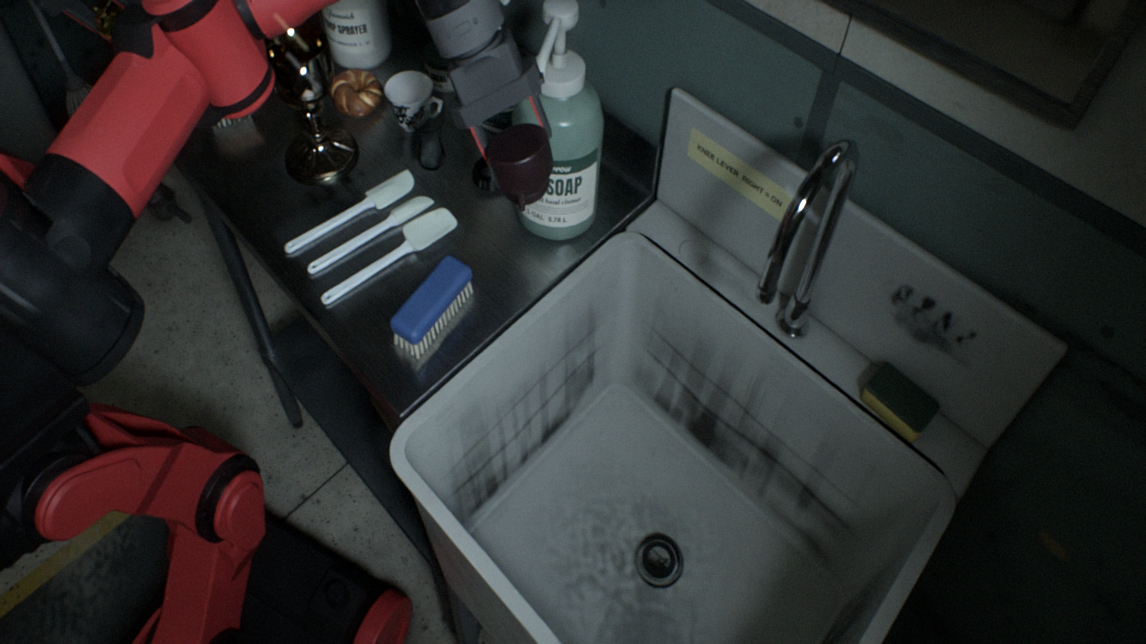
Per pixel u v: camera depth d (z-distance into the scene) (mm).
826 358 1121
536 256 1222
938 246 964
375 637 1547
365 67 1484
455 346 1113
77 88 2498
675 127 1186
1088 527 998
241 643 1435
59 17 2575
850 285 1077
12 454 863
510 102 876
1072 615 1090
